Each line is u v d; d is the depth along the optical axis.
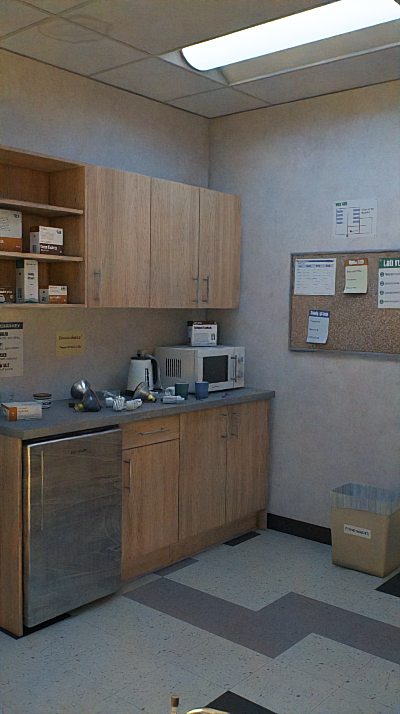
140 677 2.652
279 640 2.960
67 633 2.993
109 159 3.928
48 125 3.591
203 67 3.604
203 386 3.877
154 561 3.687
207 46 3.435
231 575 3.657
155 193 3.777
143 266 3.743
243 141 4.404
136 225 3.683
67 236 3.503
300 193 4.152
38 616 2.980
